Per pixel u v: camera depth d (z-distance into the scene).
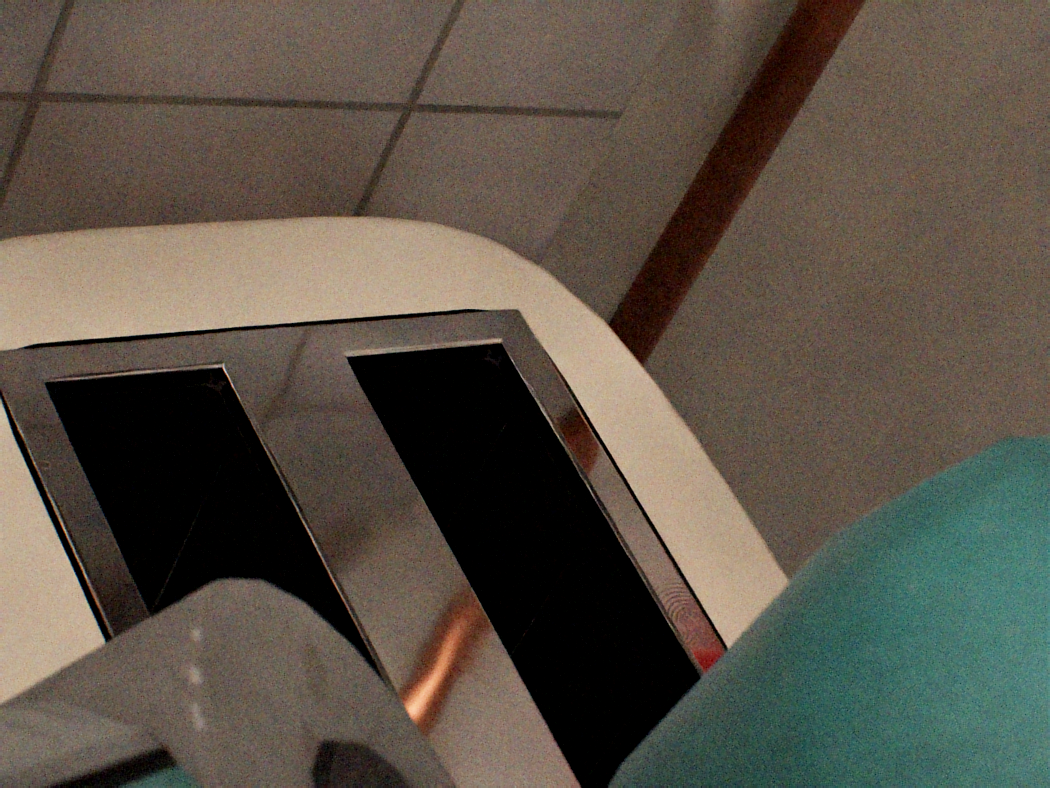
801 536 0.929
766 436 0.867
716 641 0.431
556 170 0.698
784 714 0.077
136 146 0.628
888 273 0.820
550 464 0.454
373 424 0.435
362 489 0.424
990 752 0.071
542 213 0.710
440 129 0.667
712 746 0.081
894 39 0.729
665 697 0.433
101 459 0.436
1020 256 0.842
